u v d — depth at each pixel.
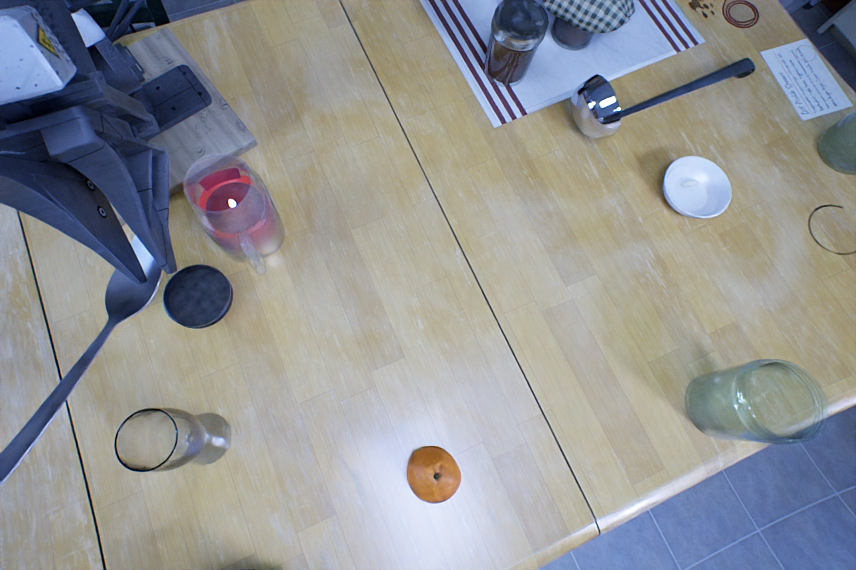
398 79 0.757
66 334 0.623
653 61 0.790
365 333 0.642
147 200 0.317
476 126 0.741
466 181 0.713
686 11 0.825
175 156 0.681
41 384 0.604
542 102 0.757
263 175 0.699
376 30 0.781
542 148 0.736
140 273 0.339
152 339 0.626
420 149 0.725
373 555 0.569
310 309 0.647
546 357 0.645
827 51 1.780
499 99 0.755
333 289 0.657
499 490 0.596
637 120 0.758
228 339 0.631
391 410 0.616
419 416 0.615
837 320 0.681
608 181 0.725
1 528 0.561
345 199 0.695
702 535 1.300
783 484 1.348
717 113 0.769
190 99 0.697
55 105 0.243
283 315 0.643
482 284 0.669
